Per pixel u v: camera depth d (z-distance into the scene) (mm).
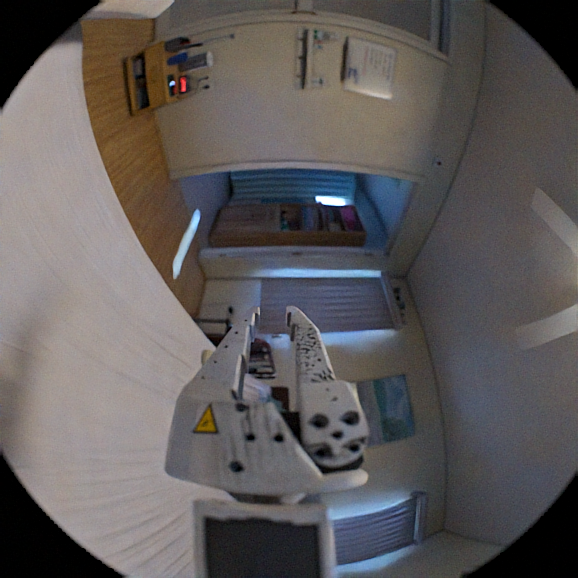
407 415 1547
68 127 87
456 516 578
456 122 1008
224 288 2373
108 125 574
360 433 52
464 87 725
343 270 2428
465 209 1383
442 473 1095
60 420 85
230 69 821
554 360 463
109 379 203
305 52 753
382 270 2449
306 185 3356
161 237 1410
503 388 866
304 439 51
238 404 62
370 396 1691
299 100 1053
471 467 831
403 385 1735
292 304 2171
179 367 443
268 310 2129
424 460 1239
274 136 1264
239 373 87
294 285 2314
